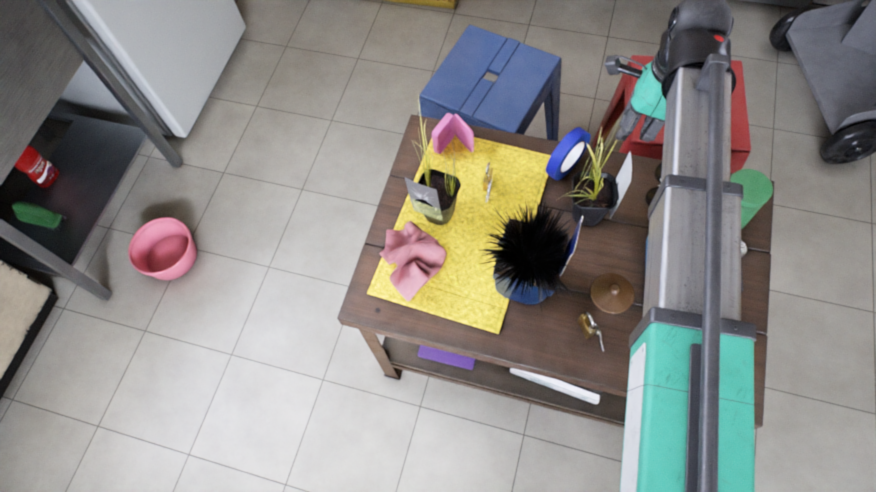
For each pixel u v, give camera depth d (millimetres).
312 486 1643
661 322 558
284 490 1644
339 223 1992
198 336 1856
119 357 1844
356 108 2195
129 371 1823
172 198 2083
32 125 1523
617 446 1631
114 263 1988
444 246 1311
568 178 1368
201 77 2143
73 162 1942
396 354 1600
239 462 1684
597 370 1176
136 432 1741
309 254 1951
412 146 1437
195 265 1963
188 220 2039
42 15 1482
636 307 1226
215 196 2073
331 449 1682
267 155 2132
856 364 1679
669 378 537
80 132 1993
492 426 1677
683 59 715
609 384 1163
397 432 1689
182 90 2056
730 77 696
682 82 696
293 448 1690
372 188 2042
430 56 2277
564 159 1285
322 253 1949
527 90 1610
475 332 1227
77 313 1919
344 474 1650
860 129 1796
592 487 1592
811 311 1753
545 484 1603
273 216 2022
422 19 2362
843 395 1646
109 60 1815
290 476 1658
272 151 2138
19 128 1489
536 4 2353
